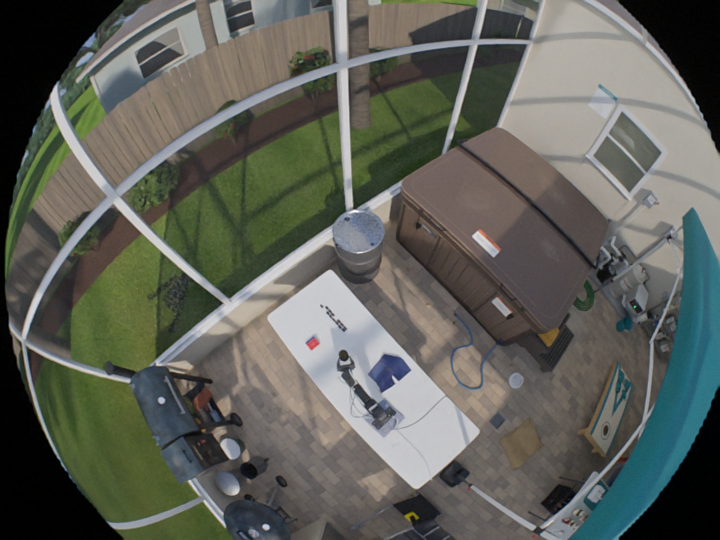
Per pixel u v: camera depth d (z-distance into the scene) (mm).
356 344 2080
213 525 1724
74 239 814
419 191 2477
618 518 320
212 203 3549
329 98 4712
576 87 2230
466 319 2937
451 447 1736
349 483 2167
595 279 3132
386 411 1844
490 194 2488
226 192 3631
